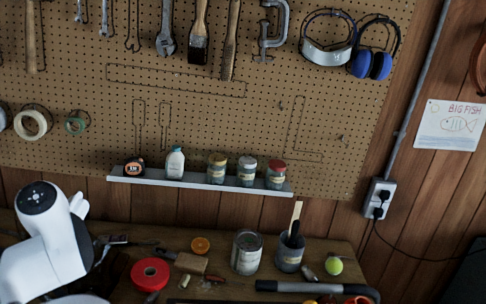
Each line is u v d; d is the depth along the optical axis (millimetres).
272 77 1165
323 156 1308
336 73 1171
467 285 1538
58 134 1213
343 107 1226
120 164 1276
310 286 1225
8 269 512
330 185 1365
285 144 1277
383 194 1351
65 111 1179
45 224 553
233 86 1171
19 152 1235
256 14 1077
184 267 1234
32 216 544
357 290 1240
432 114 1284
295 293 1231
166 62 1126
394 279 1651
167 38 1058
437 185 1426
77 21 1058
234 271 1278
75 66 1116
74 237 578
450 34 1161
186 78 1151
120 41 1091
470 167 1398
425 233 1536
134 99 1173
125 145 1245
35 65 1056
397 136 1304
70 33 1072
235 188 1234
